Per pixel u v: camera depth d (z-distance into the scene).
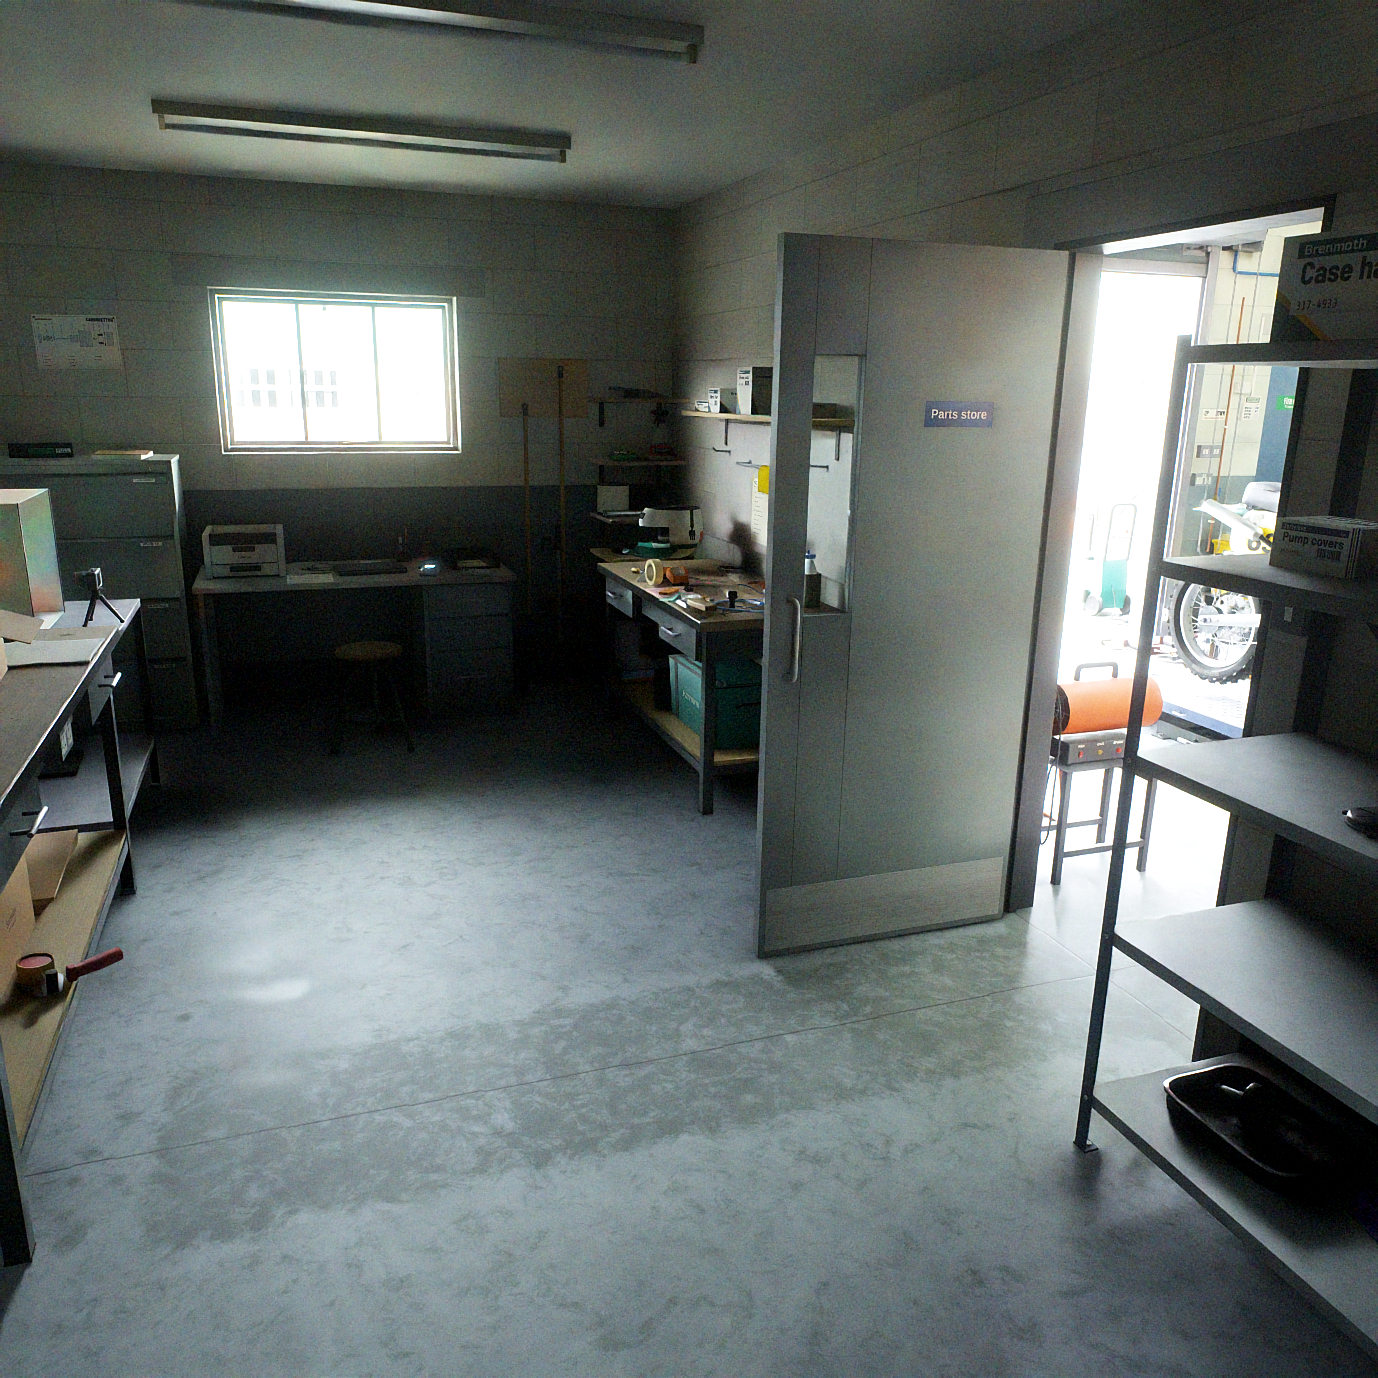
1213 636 6.168
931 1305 2.081
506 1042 2.891
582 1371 1.930
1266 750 2.300
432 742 5.298
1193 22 2.609
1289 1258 2.008
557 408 6.079
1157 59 2.721
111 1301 2.060
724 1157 2.472
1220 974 2.199
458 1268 2.150
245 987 3.133
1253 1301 2.102
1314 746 2.332
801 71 3.386
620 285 6.040
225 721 5.572
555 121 4.077
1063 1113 2.642
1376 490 2.257
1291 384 7.995
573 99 3.760
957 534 3.175
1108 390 14.345
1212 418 7.584
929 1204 2.339
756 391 4.791
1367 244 1.793
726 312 5.439
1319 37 2.303
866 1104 2.663
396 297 5.793
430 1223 2.264
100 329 5.281
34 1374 1.907
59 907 3.113
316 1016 2.996
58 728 2.567
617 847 4.125
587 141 4.402
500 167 4.958
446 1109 2.620
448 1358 1.951
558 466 6.179
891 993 3.156
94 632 3.424
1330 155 2.296
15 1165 2.097
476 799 4.579
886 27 2.963
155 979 3.168
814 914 3.345
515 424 6.043
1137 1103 2.441
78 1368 1.920
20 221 5.072
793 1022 3.003
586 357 6.078
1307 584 1.901
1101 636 7.847
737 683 4.539
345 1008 3.036
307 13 2.677
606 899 3.706
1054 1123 2.605
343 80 3.568
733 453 5.396
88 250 5.188
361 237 5.557
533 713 5.791
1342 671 2.362
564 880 3.843
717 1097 2.681
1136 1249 2.225
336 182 5.395
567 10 2.850
